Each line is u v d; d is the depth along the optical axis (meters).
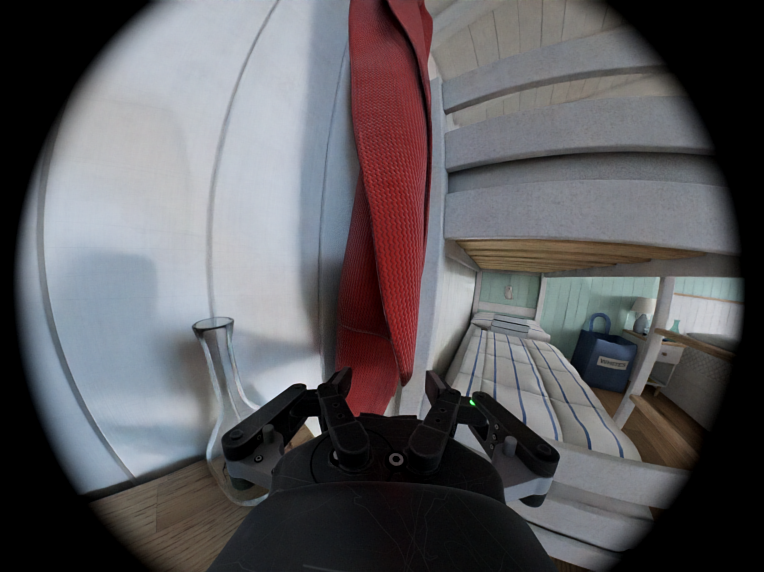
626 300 0.859
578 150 0.144
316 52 0.115
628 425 0.423
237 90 0.080
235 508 0.057
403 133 0.097
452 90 0.245
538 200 0.195
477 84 0.211
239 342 0.124
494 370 0.573
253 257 0.128
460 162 0.267
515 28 0.223
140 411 0.057
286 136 0.126
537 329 1.133
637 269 0.294
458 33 0.286
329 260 0.196
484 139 0.231
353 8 0.068
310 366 0.190
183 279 0.086
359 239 0.157
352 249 0.165
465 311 1.420
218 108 0.075
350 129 0.185
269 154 0.119
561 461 0.160
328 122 0.158
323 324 0.200
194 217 0.086
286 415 0.068
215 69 0.060
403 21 0.083
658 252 0.166
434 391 0.104
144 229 0.061
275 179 0.130
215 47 0.050
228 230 0.108
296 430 0.074
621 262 0.343
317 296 0.189
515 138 0.197
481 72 0.198
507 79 0.174
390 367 0.170
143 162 0.051
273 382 0.152
